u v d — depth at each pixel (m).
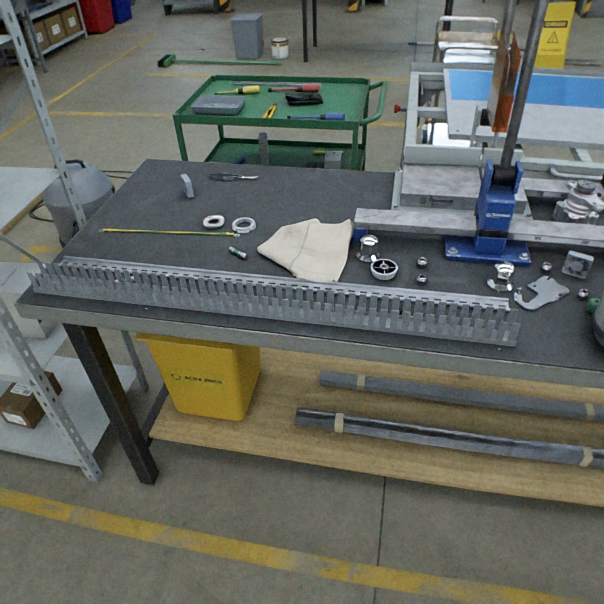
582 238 1.058
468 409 1.597
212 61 5.123
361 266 1.116
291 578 1.424
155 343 1.388
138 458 1.554
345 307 1.017
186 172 1.498
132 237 1.247
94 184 2.449
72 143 3.806
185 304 1.025
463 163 1.339
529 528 1.490
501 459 1.459
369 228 1.152
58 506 1.616
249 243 1.205
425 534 1.499
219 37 5.963
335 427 1.542
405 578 1.406
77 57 5.681
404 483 1.627
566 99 1.960
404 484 1.624
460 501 1.571
